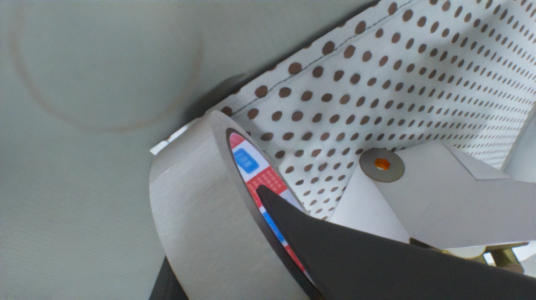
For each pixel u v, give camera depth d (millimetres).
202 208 68
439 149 220
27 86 88
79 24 84
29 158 104
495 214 148
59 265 153
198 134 84
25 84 87
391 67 155
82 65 92
